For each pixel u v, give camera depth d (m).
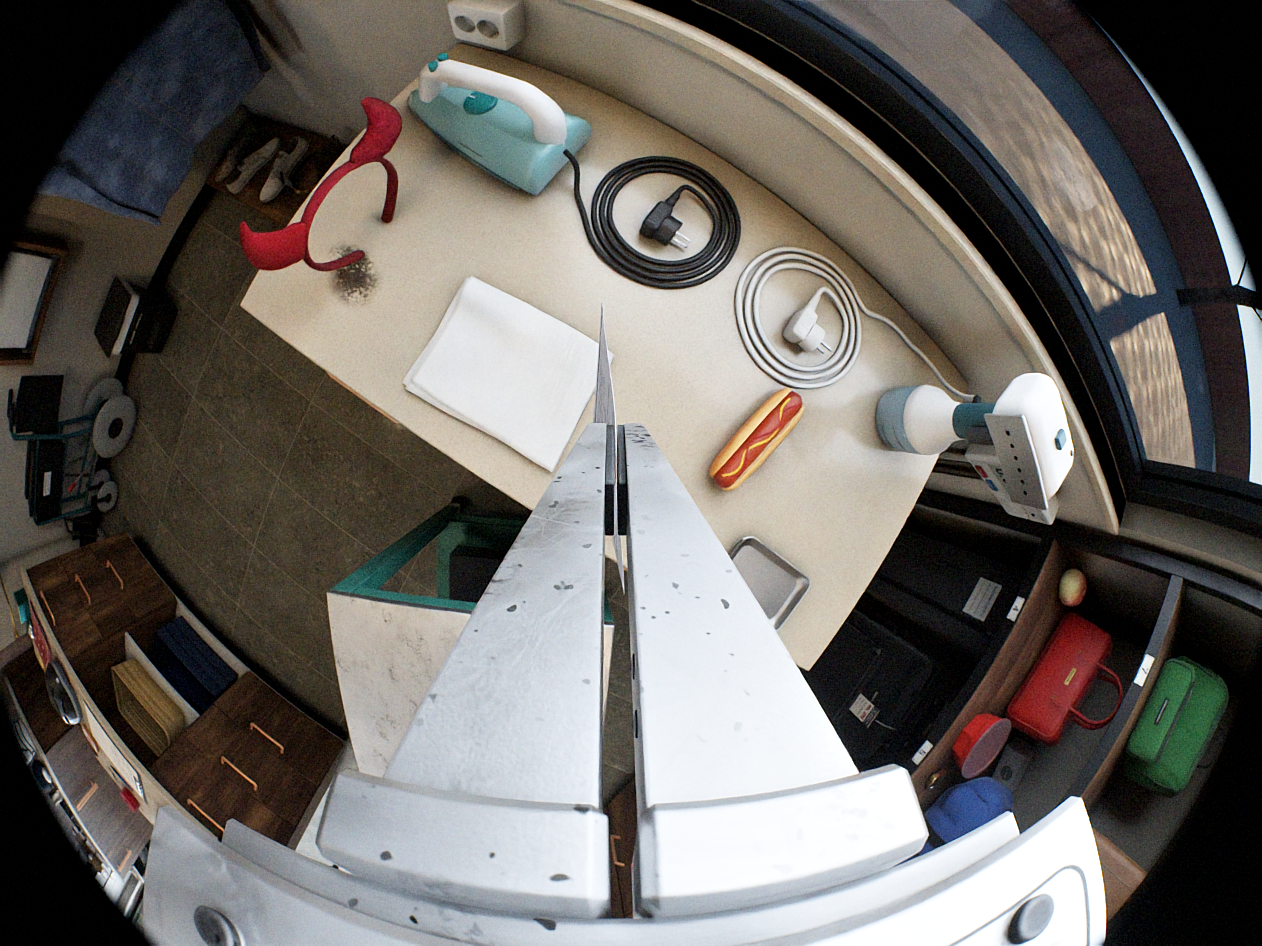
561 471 0.103
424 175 0.460
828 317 0.547
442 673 0.053
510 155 0.417
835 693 1.173
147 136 0.226
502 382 0.506
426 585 1.421
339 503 1.350
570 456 0.110
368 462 1.348
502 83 0.328
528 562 0.074
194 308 1.149
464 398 0.501
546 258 0.498
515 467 0.526
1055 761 0.626
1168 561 0.322
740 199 0.513
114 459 1.137
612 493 0.103
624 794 1.488
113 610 0.788
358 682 0.583
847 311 0.545
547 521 0.085
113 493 1.116
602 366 0.181
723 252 0.514
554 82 0.459
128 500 1.180
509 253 0.492
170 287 1.100
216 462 1.257
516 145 0.406
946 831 0.582
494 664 0.055
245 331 1.214
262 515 1.312
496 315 0.484
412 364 0.495
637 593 0.068
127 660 0.808
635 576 0.072
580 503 0.091
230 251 1.145
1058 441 0.281
